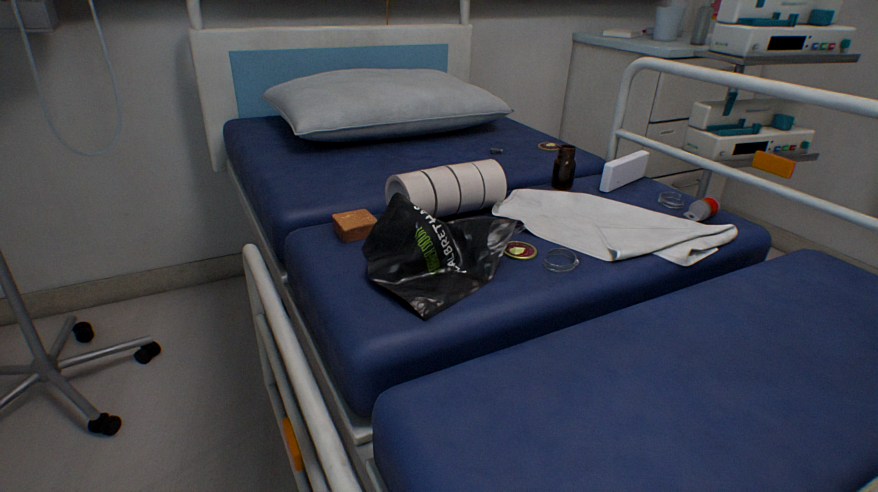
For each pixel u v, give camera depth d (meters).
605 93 2.148
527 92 2.265
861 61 1.937
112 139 1.610
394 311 0.690
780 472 0.484
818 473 0.484
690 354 0.631
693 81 1.971
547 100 2.337
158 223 1.788
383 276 0.741
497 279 0.770
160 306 1.816
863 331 0.684
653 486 0.466
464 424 0.522
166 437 1.320
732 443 0.512
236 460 1.265
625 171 1.103
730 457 0.497
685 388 0.578
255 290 1.041
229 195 1.859
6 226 1.583
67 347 1.611
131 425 1.350
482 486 0.460
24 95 1.461
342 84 1.327
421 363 0.660
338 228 0.873
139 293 1.853
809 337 0.669
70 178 1.605
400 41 1.714
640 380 0.587
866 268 2.046
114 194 1.683
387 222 0.782
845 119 2.020
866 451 0.510
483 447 0.498
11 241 1.607
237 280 1.980
